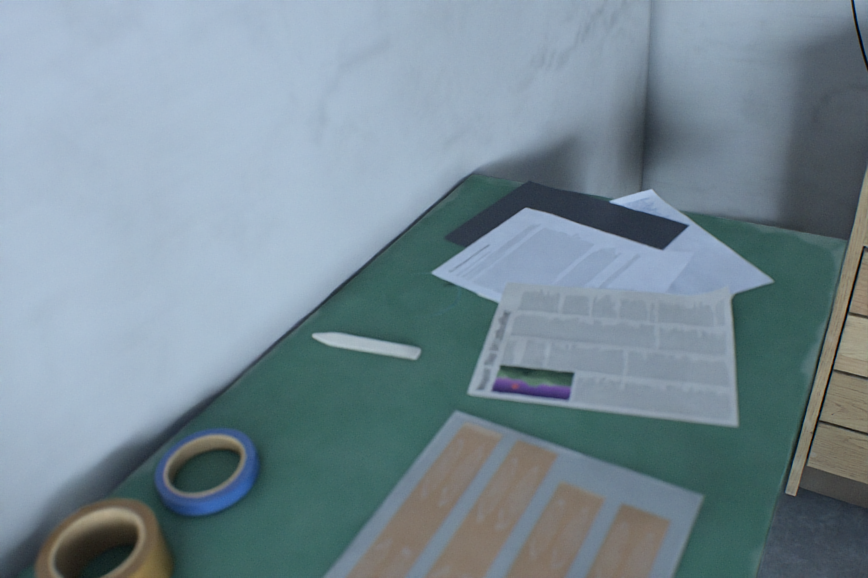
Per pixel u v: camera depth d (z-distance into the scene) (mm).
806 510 1563
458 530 660
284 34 823
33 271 630
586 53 1608
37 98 598
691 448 713
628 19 1795
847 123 1829
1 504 650
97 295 691
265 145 838
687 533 633
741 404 754
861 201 1198
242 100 792
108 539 678
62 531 645
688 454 708
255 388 854
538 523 657
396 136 1057
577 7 1510
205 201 780
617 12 1718
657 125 2103
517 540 646
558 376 817
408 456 744
